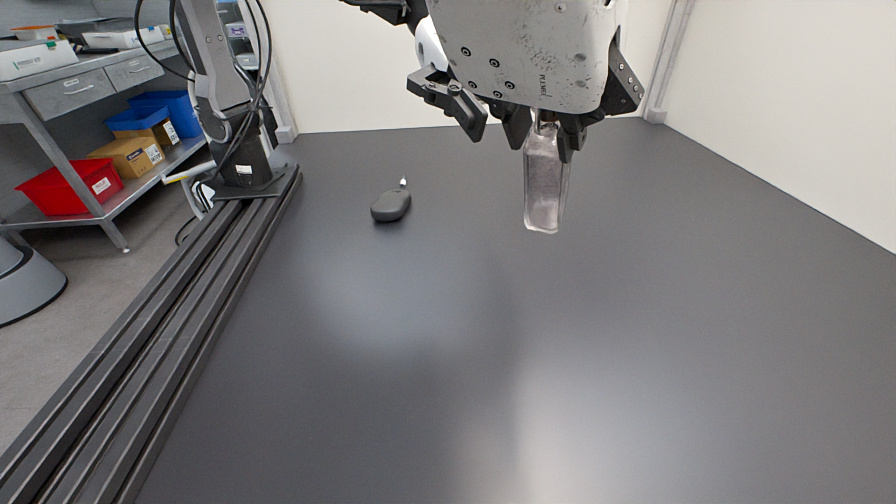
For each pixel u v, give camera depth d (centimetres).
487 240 62.0
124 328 42.4
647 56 104.7
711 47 89.9
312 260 58.2
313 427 36.5
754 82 79.3
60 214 190.8
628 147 94.7
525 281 53.6
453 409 37.8
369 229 65.2
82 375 37.0
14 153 203.3
